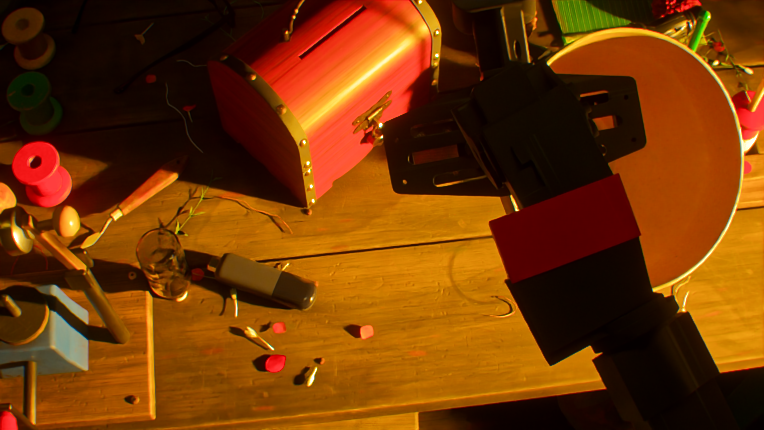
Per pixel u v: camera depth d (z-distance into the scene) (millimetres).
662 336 469
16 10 1052
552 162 469
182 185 1015
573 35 1088
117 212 985
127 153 1031
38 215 1000
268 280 951
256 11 1111
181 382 924
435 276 971
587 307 466
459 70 1076
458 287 966
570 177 468
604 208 466
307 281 952
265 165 1013
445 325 949
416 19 940
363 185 1015
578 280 467
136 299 940
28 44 1050
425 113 593
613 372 471
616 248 466
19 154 972
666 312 464
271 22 931
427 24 945
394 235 990
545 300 468
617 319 464
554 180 469
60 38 1097
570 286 467
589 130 468
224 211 1002
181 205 1005
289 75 895
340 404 915
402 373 928
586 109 486
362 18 923
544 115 473
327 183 1000
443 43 1091
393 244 987
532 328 472
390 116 1006
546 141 470
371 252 982
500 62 568
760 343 940
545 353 471
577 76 588
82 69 1078
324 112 907
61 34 1099
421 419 1513
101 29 1102
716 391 474
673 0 1065
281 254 982
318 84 901
